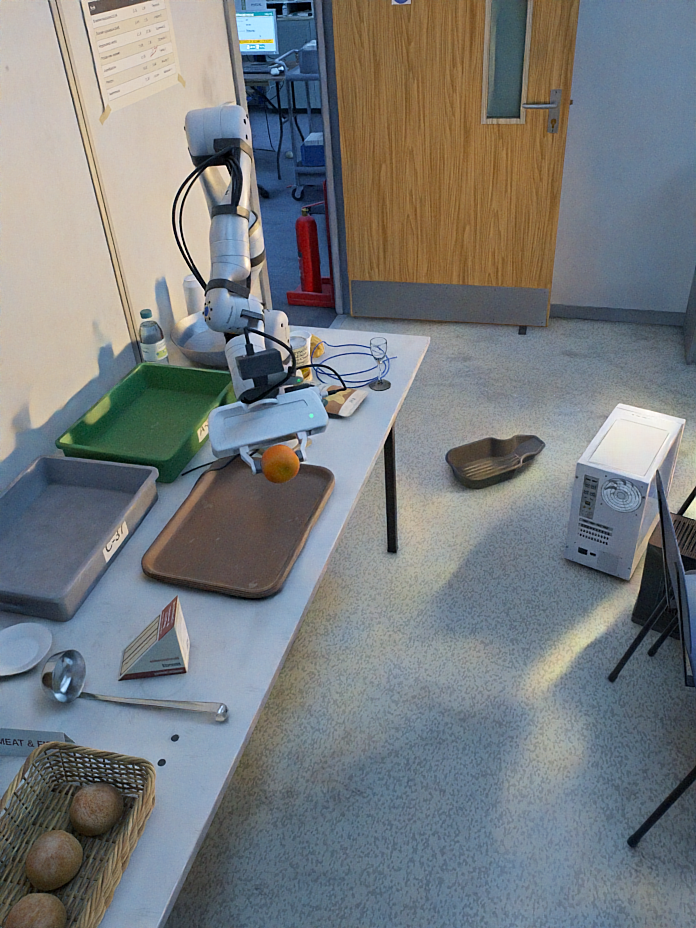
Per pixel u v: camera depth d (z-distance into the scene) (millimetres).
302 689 2207
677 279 3746
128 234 2115
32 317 1788
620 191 3595
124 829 1011
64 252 1868
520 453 3021
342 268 4065
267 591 1425
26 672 1335
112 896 1012
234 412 1296
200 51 2361
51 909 966
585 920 1670
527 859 1783
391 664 2260
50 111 1761
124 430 1941
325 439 1863
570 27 3155
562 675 2193
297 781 1975
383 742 2052
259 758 2035
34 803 1110
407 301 4023
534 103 3347
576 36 3296
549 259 3718
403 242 3848
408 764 1996
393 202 3745
